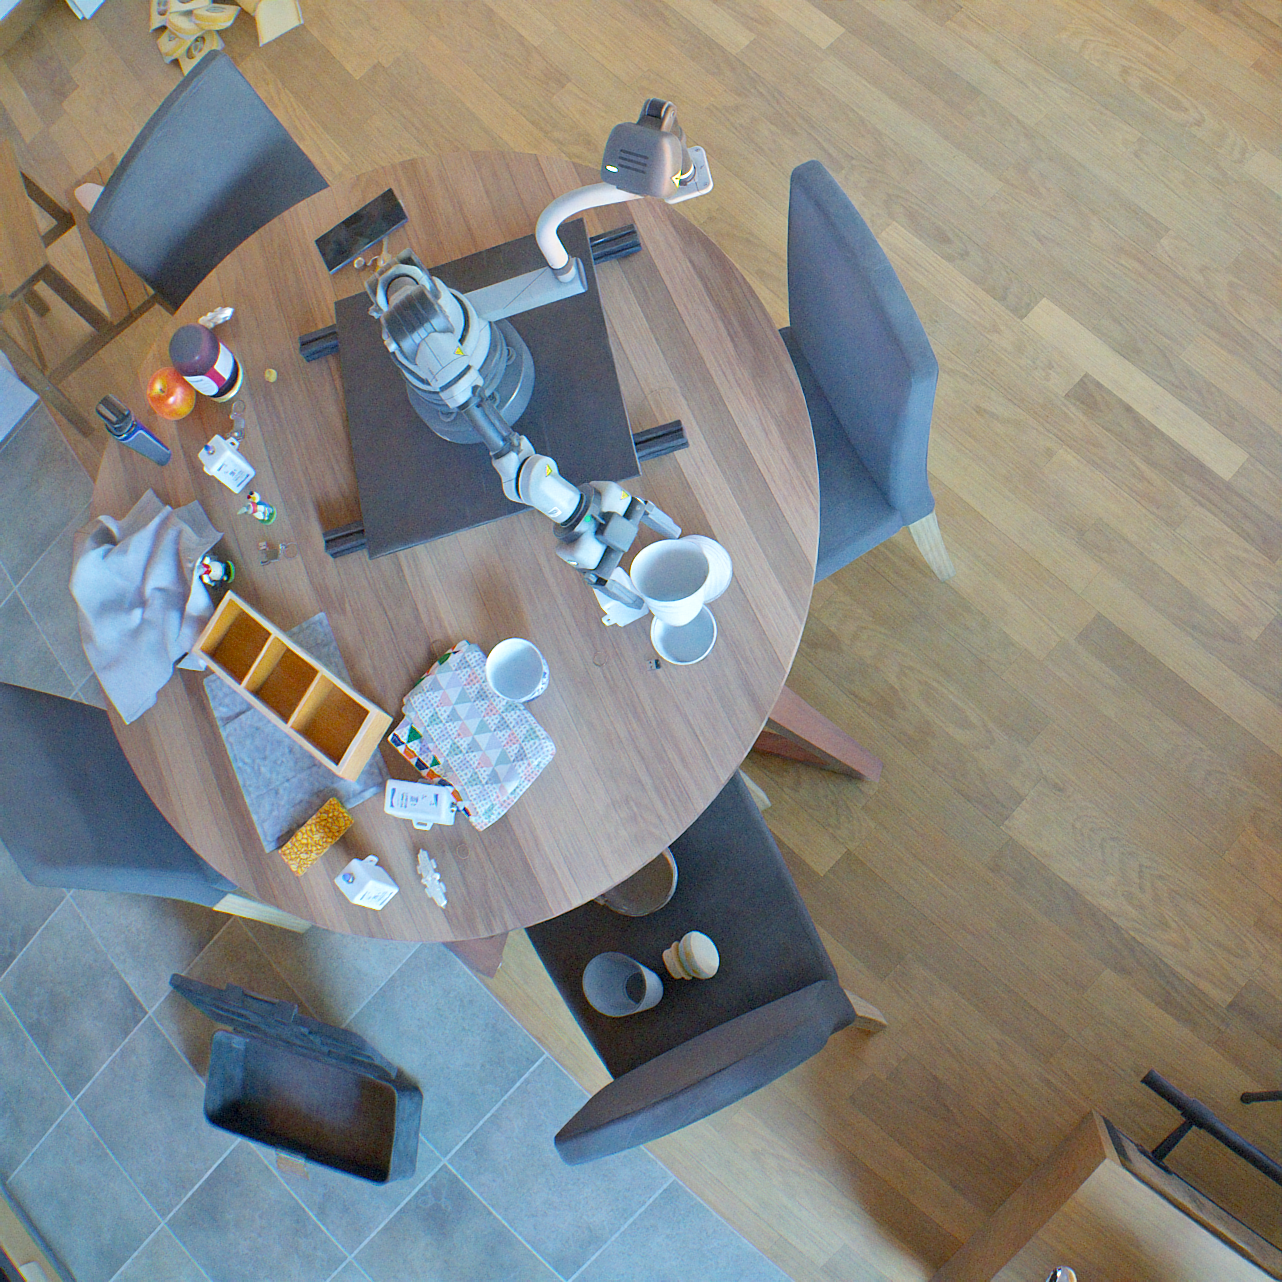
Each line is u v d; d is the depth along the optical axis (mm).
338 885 1634
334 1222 2124
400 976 2345
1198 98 3156
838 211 2038
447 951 2373
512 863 1745
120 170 2058
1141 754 2581
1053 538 2747
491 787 1765
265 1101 2209
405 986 2338
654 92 3143
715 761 1816
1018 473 2799
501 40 3202
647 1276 2140
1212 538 2753
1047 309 2942
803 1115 2288
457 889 1725
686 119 3114
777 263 2973
